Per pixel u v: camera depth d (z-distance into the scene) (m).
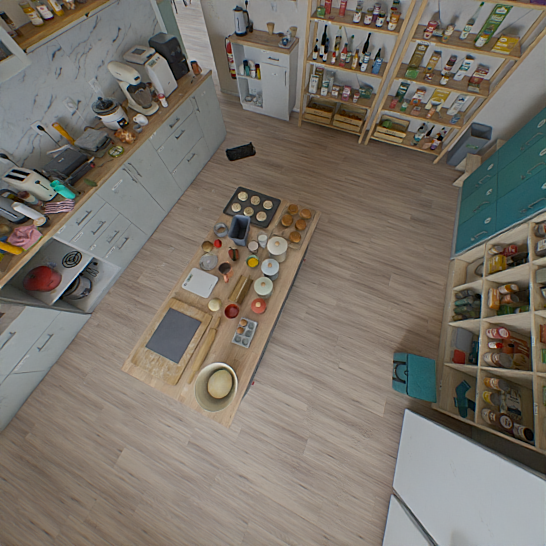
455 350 1.860
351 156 3.085
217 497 1.644
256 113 3.496
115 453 1.757
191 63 2.310
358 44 2.514
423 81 2.334
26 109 1.591
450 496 1.146
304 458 1.732
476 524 0.986
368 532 1.560
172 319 1.278
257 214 1.558
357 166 3.006
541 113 1.875
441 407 1.746
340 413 1.851
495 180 2.119
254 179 2.928
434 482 1.265
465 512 1.048
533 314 1.328
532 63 2.129
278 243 1.287
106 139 1.847
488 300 1.710
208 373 1.144
